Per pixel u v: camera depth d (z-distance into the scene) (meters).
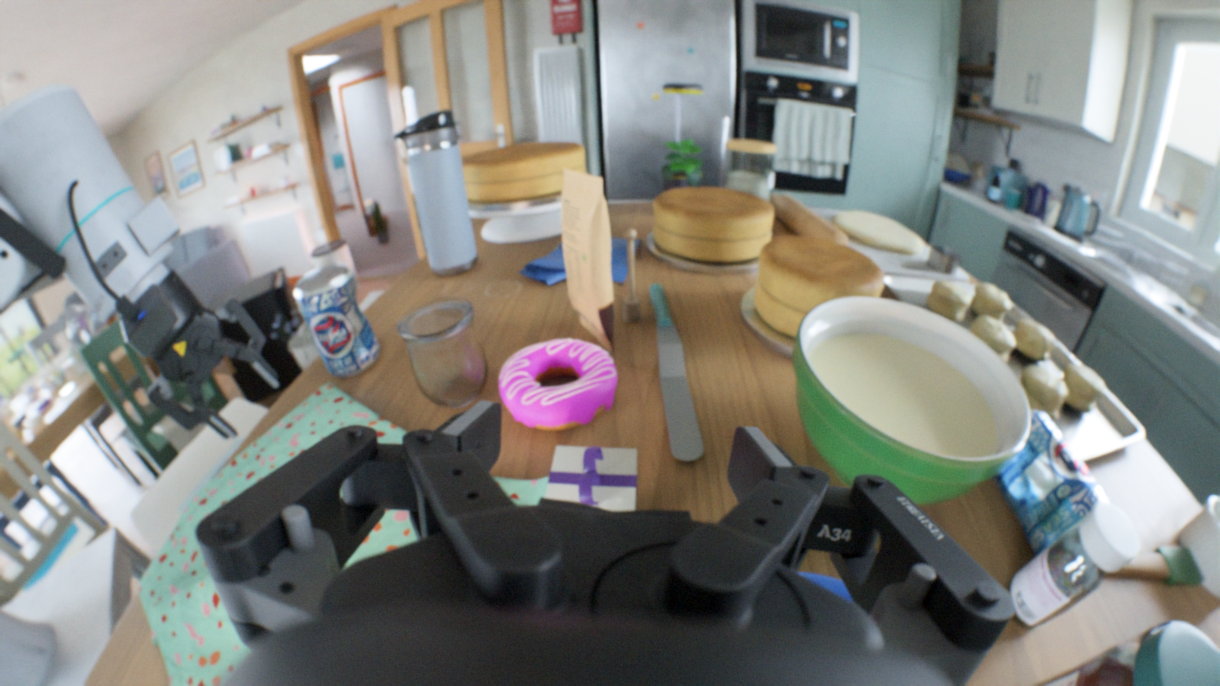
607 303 0.380
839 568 0.080
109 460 1.027
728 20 1.357
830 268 0.380
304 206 2.644
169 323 0.172
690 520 0.071
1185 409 0.354
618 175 1.811
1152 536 0.109
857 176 1.734
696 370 0.382
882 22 1.267
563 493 0.218
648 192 1.846
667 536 0.065
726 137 1.611
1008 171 1.302
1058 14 0.661
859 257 0.400
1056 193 1.185
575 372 0.359
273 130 2.264
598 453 0.240
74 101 0.088
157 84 1.624
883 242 0.626
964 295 0.411
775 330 0.414
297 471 0.062
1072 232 0.917
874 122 1.563
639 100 1.606
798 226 0.676
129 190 0.157
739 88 1.647
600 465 0.235
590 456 0.227
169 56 1.339
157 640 0.104
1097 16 0.479
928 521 0.062
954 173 1.627
